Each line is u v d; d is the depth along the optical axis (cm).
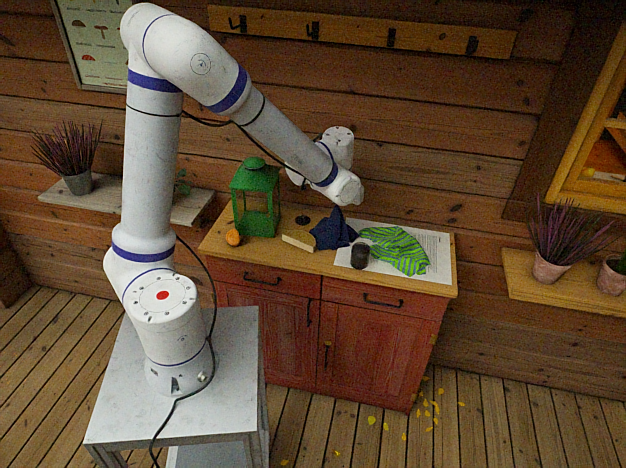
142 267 105.1
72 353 221.6
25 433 187.9
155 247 104.3
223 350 120.5
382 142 153.9
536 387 215.5
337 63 137.9
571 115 130.6
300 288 158.7
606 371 199.9
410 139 148.9
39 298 250.3
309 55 138.3
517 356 206.5
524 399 209.9
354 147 155.4
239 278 162.6
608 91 127.9
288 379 200.3
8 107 178.0
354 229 167.3
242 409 106.9
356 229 167.3
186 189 164.6
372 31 128.0
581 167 144.2
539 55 123.9
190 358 104.7
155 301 97.0
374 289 150.7
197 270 217.6
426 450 188.8
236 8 132.2
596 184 146.8
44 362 216.6
